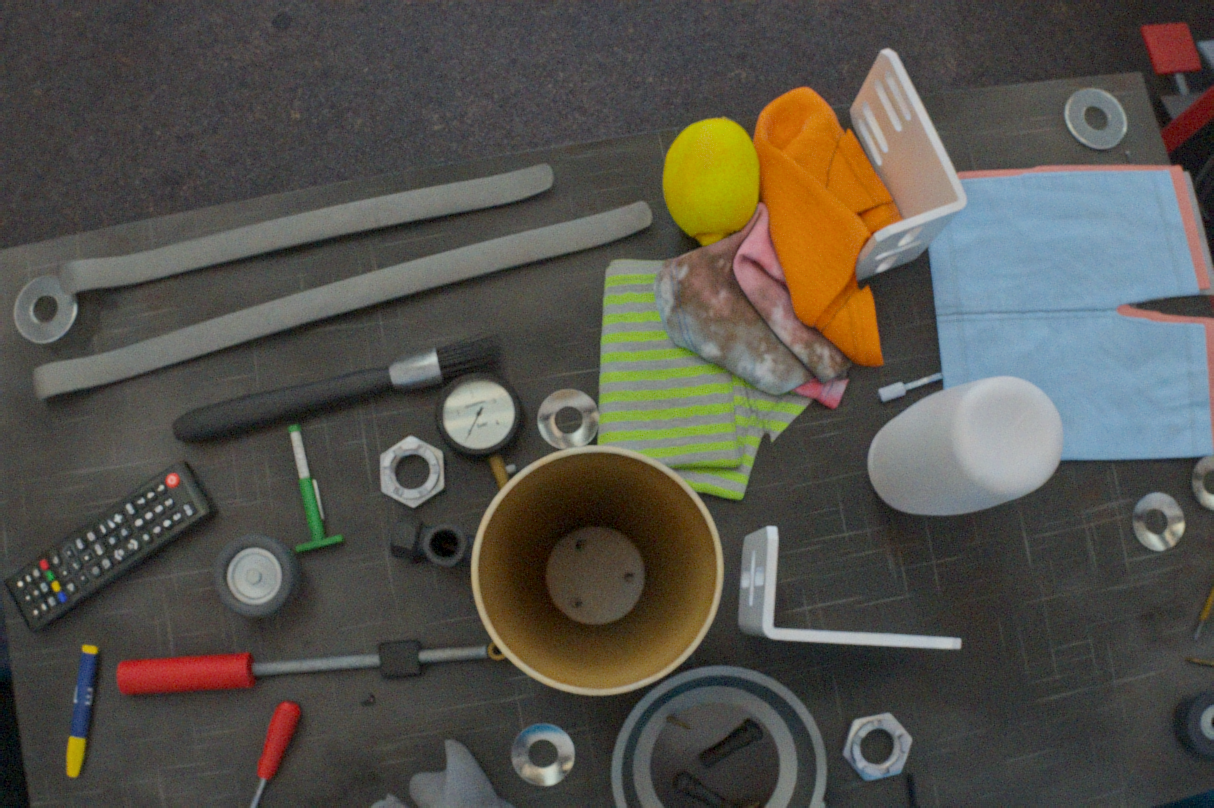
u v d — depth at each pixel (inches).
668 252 34.19
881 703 31.80
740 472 32.74
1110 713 31.79
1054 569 32.58
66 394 33.09
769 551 27.95
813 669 31.96
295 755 31.25
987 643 32.16
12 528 32.29
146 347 33.03
